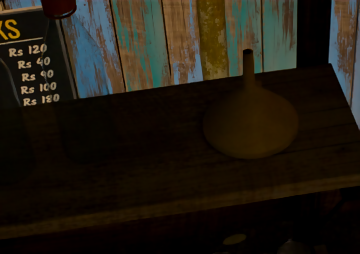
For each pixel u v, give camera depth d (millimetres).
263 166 898
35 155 941
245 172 894
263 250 2624
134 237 1291
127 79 2589
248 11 2468
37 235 1259
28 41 2426
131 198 880
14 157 941
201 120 961
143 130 957
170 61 2562
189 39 2512
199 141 936
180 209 879
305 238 1250
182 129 953
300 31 995
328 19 978
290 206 1287
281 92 987
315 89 986
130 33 2469
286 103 940
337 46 2605
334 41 2590
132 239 1294
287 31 2539
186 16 2452
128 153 931
